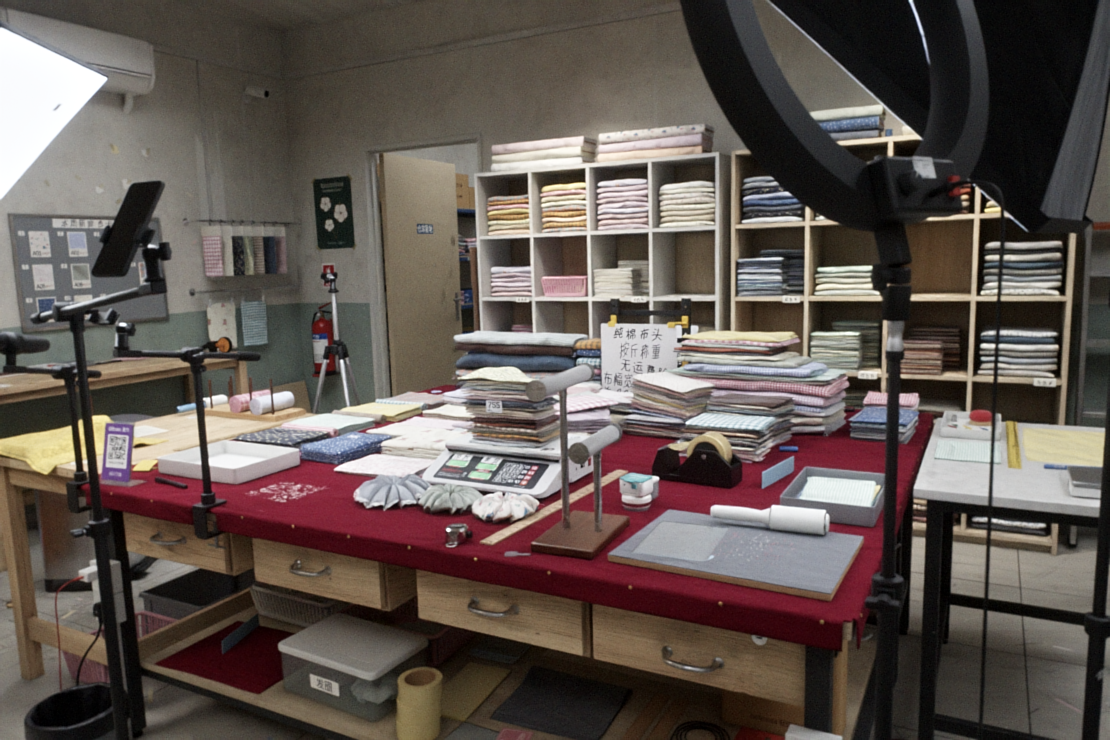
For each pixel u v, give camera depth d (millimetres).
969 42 950
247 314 5359
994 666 2589
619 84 4487
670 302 4424
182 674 2242
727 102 760
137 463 2402
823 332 3913
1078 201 1465
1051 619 2581
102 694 2109
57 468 2391
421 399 3175
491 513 1744
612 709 1998
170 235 4916
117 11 4564
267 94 5292
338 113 5447
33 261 4210
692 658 1472
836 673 1792
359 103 5353
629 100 4472
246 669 2254
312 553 1901
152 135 4784
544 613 1613
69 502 2168
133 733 2338
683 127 4035
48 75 1986
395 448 2358
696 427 2257
